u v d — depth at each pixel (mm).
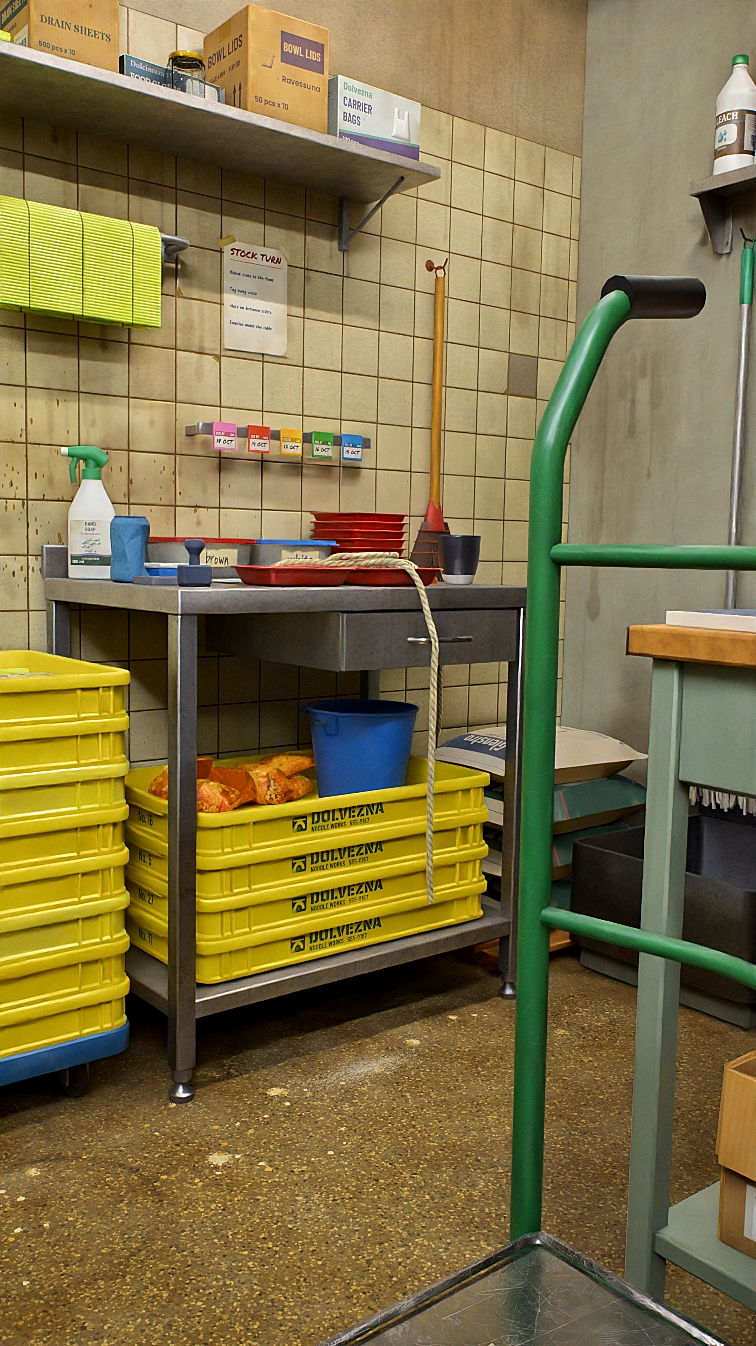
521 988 879
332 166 2250
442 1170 1633
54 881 1713
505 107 2716
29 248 1947
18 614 2106
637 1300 808
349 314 2496
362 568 1992
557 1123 1774
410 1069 1947
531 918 870
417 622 2015
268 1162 1645
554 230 2853
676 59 2658
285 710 2491
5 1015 1674
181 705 1744
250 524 2392
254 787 2146
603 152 2835
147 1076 1902
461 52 2619
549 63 2790
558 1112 1809
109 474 2189
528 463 2872
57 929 1723
